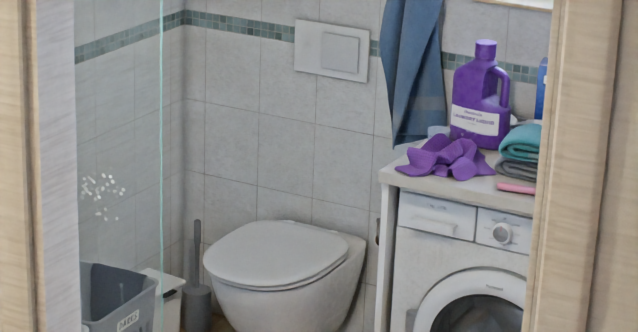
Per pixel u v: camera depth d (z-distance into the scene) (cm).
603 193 156.1
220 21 448.9
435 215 365.5
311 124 443.9
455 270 367.8
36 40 188.7
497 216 357.0
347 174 442.8
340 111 437.5
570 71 152.5
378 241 394.3
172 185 468.5
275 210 459.9
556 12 152.7
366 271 449.9
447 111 419.9
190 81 461.2
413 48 401.0
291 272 407.3
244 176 461.8
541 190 159.7
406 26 401.1
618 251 157.2
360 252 435.6
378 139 433.9
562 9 152.3
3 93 192.3
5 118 193.5
